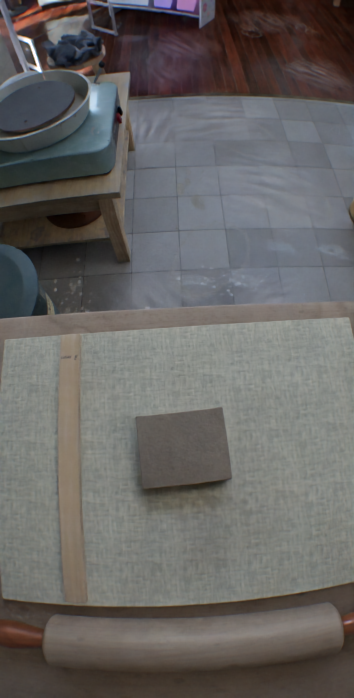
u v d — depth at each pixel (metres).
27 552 0.304
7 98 0.933
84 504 0.320
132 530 0.312
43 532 0.311
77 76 0.952
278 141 1.636
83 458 0.335
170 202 1.502
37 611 0.293
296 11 2.264
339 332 0.373
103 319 0.395
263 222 1.461
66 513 0.310
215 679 0.269
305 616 0.260
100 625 0.263
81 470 0.331
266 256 1.405
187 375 0.360
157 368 0.363
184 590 0.293
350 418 0.343
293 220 1.465
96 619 0.272
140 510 0.318
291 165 1.577
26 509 0.318
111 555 0.304
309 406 0.348
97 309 1.340
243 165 1.577
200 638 0.250
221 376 0.360
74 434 0.335
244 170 1.563
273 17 2.196
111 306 1.343
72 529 0.305
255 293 1.351
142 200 1.509
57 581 0.295
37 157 0.920
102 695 0.263
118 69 1.899
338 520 0.310
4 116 0.898
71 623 0.263
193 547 0.306
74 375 0.354
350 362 0.362
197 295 1.352
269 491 0.322
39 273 1.400
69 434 0.335
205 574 0.298
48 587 0.292
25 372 0.364
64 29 2.177
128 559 0.303
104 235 1.287
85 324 0.393
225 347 0.369
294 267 1.388
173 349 0.370
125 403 0.352
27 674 0.268
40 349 0.372
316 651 0.238
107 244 1.435
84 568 0.296
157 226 1.460
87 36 1.237
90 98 1.010
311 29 2.134
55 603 0.287
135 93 1.793
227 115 1.707
